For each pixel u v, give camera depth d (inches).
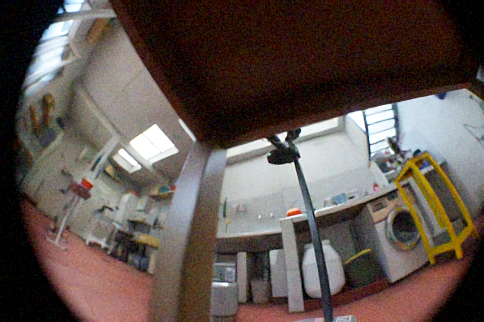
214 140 8.60
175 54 6.68
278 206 84.79
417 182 31.42
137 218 105.36
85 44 29.20
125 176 147.43
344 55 7.12
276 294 39.03
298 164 35.18
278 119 8.46
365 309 14.27
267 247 55.59
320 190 78.50
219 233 84.46
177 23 5.50
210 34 6.39
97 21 22.67
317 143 105.26
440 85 4.47
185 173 7.10
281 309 29.90
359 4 4.23
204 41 6.67
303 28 6.18
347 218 56.98
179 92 6.77
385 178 55.59
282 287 40.58
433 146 36.65
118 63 54.71
